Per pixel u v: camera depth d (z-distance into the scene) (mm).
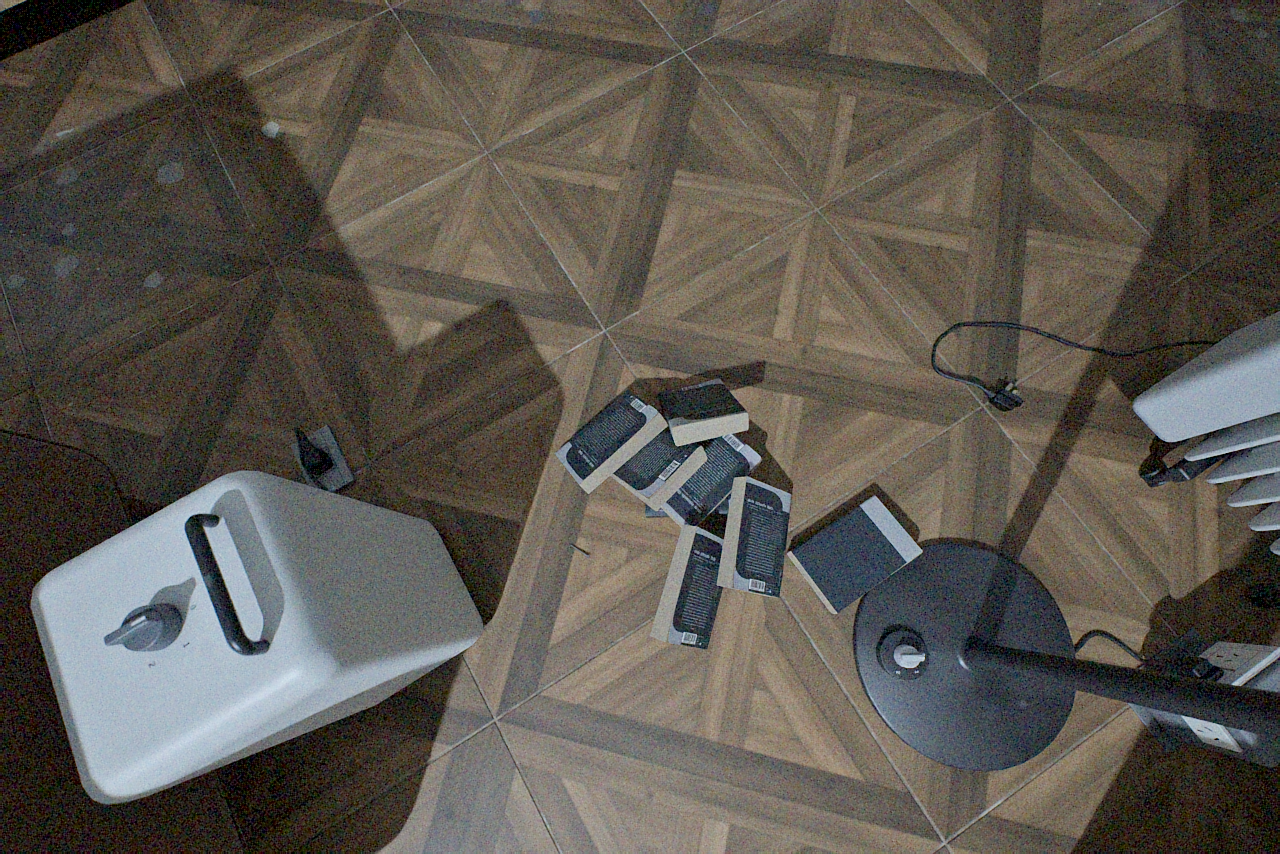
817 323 873
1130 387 827
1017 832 682
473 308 902
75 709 384
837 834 688
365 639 449
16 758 430
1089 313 861
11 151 1024
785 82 1000
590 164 969
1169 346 800
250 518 420
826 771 707
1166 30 1000
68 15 1111
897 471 806
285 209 967
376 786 721
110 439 864
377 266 930
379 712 745
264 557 412
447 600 660
